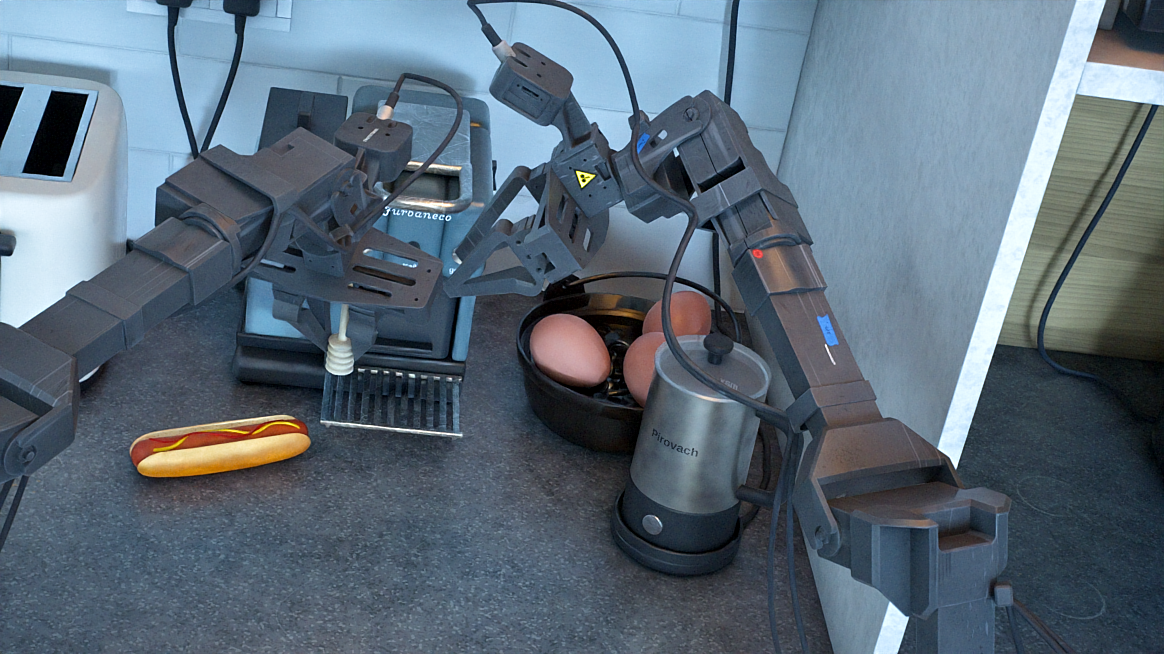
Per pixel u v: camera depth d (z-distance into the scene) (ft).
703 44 5.856
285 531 4.936
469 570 4.920
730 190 3.965
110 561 4.718
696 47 5.860
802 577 5.130
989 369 6.303
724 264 6.262
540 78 4.066
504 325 6.034
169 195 3.739
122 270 3.589
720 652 4.798
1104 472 5.855
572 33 5.811
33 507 4.852
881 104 4.986
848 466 3.655
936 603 3.463
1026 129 3.895
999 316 4.065
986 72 4.182
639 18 5.799
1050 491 5.710
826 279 5.347
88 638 4.463
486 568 4.939
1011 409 6.097
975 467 5.758
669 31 5.827
